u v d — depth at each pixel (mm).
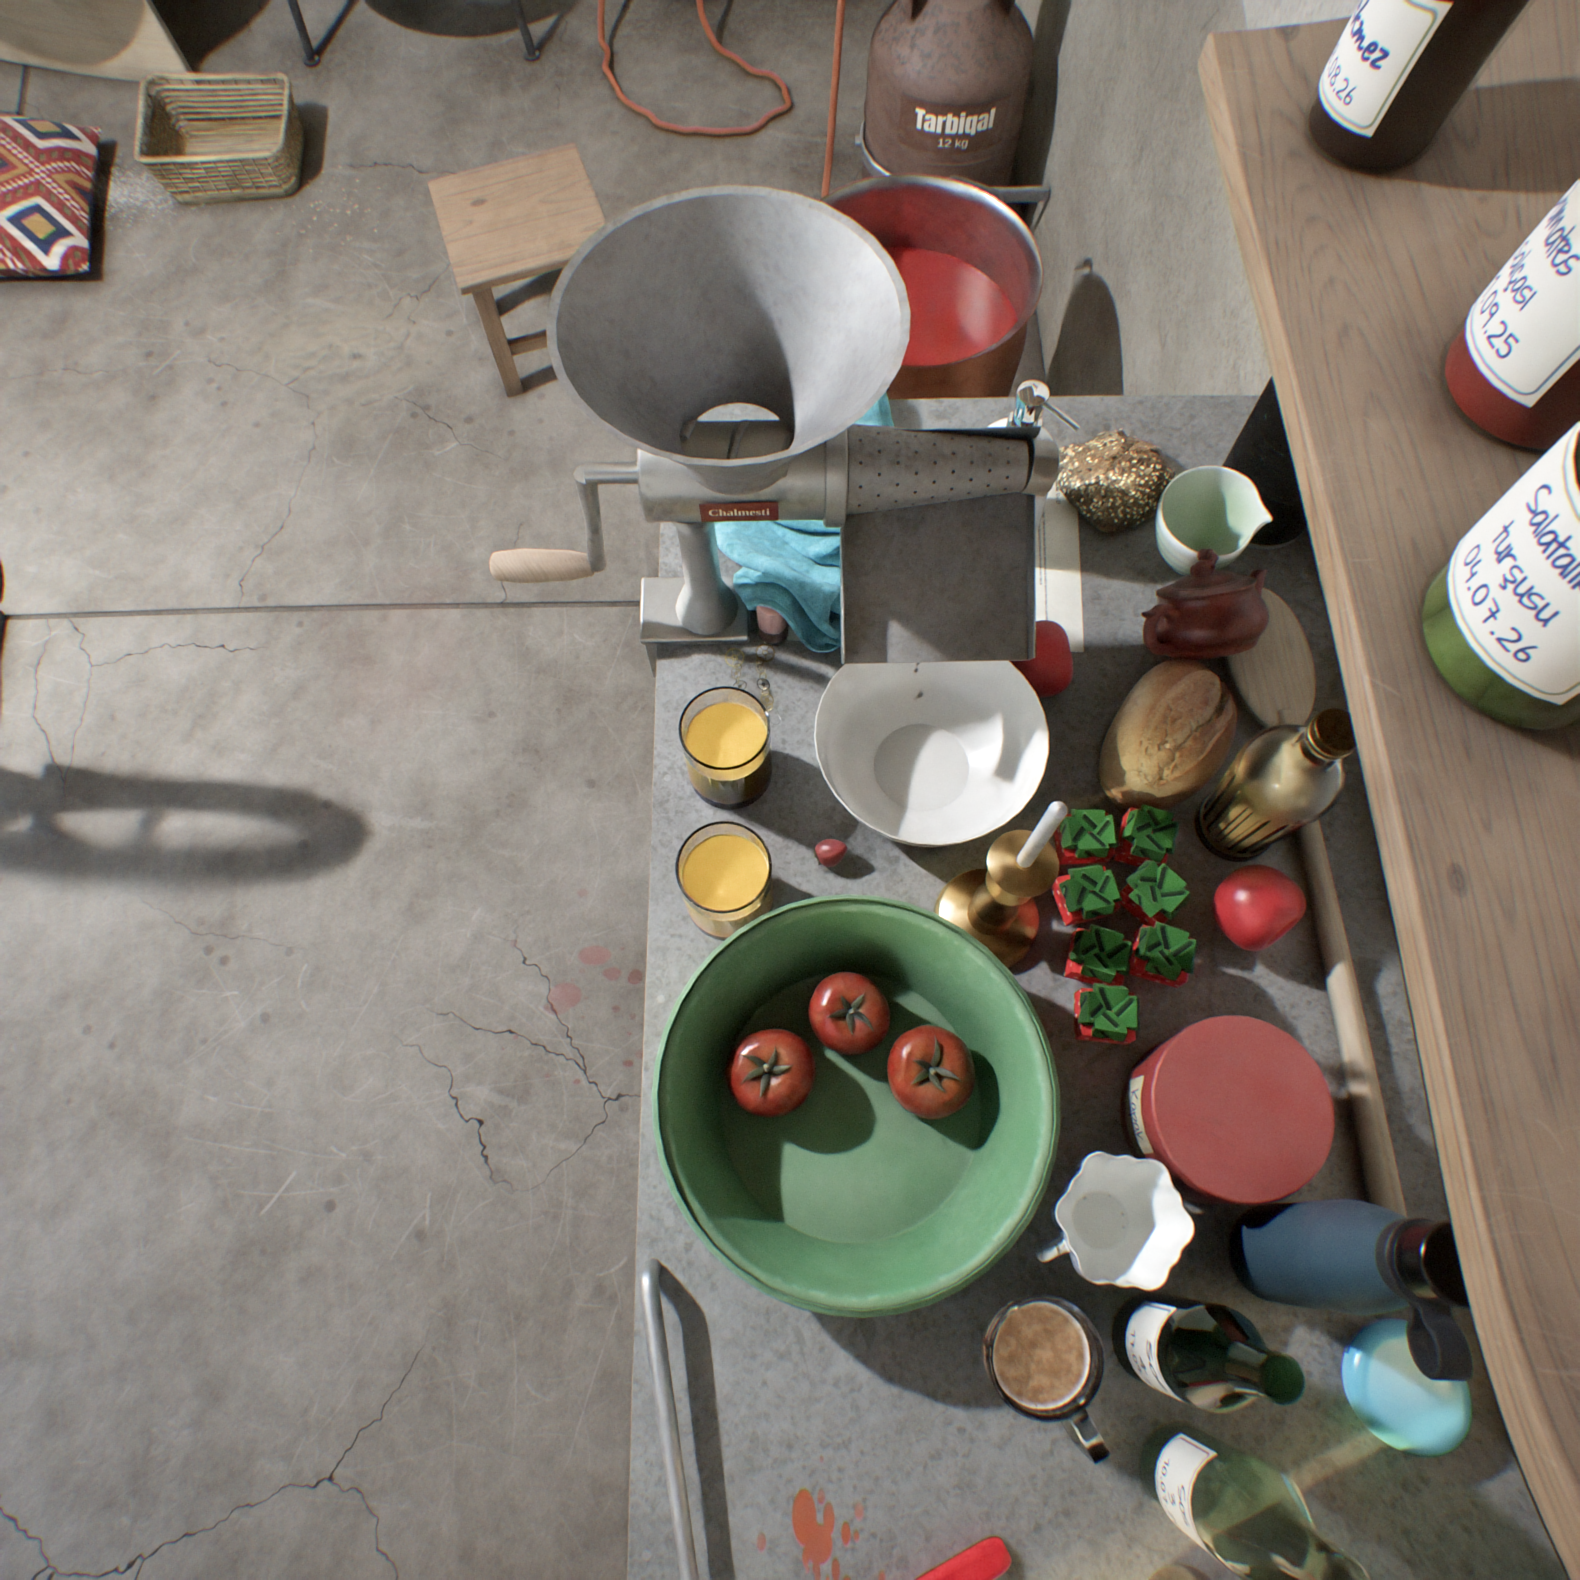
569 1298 1559
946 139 1943
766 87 2446
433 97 2458
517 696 1904
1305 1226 709
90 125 2433
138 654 1948
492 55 2506
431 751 1869
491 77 2478
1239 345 1217
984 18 1819
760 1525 769
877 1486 777
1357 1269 648
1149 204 1497
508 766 1856
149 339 2214
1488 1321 424
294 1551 1450
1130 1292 820
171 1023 1709
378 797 1840
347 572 2000
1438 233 615
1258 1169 765
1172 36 1390
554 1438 1494
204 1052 1692
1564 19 662
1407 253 610
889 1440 787
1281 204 625
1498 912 472
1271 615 1004
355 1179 1622
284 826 1825
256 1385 1522
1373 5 579
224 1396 1517
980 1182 823
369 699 1906
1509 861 481
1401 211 622
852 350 740
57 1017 1715
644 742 1868
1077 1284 823
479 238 1888
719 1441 789
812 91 2439
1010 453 819
